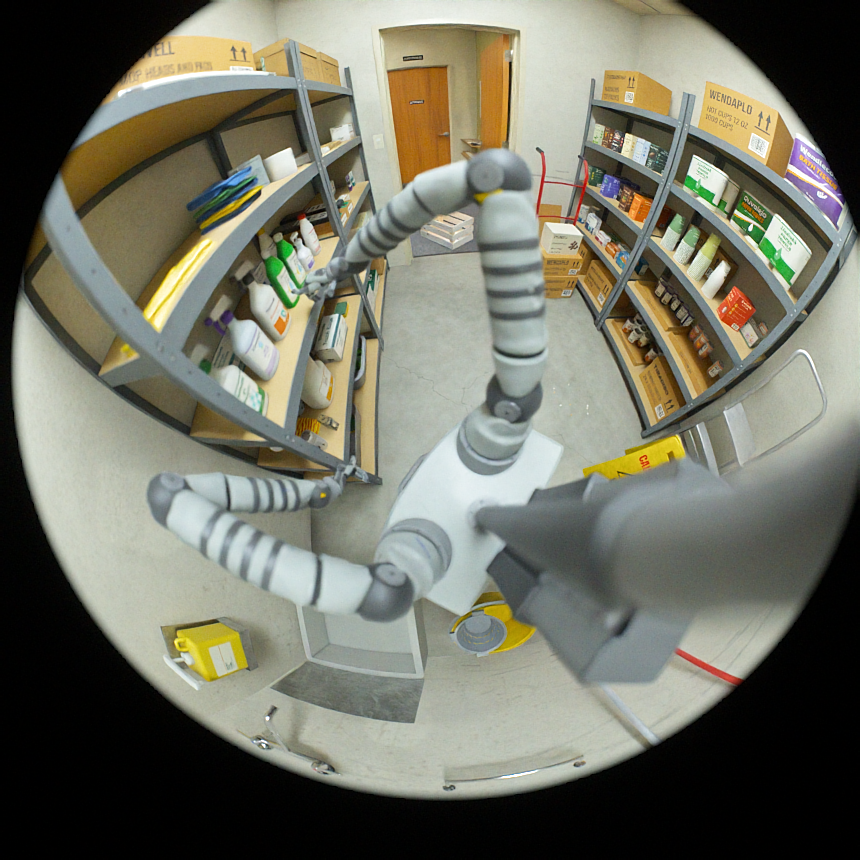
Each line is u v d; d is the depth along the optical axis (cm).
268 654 34.1
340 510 117.6
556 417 142.0
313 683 32.0
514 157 24.8
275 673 28.1
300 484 47.6
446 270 219.2
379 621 25.3
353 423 129.5
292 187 53.3
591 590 5.2
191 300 25.4
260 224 42.2
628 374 143.1
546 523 11.2
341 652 61.4
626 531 5.2
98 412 16.4
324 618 77.4
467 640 63.4
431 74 170.8
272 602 56.9
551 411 144.3
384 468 130.9
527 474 57.7
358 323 121.5
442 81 181.7
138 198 20.0
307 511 113.2
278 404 54.9
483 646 59.5
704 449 72.9
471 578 44.6
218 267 31.1
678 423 126.6
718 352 91.9
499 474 58.3
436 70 165.5
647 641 5.9
